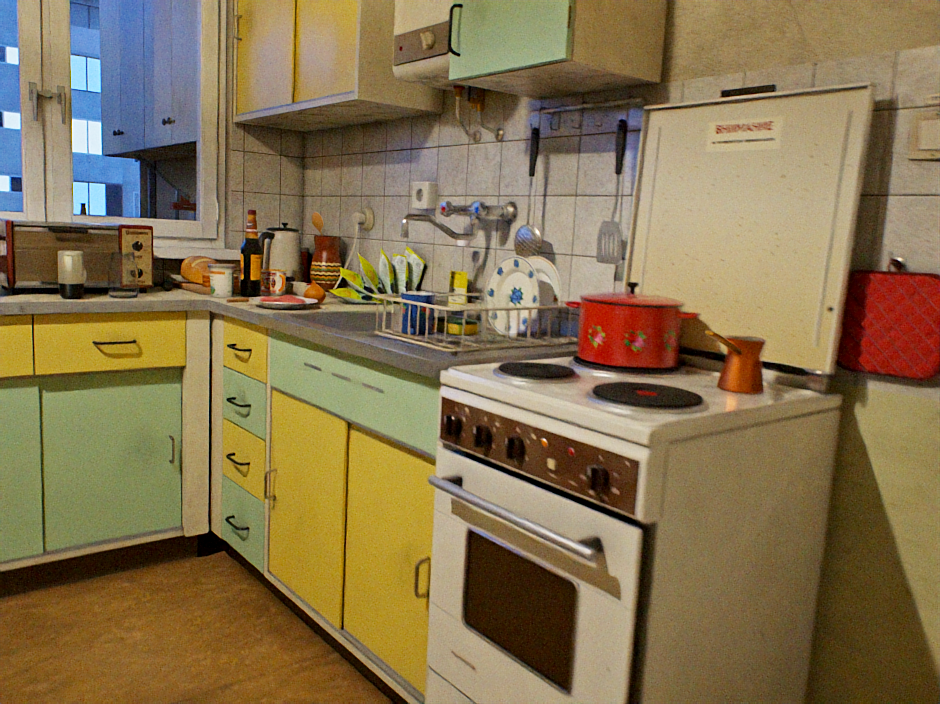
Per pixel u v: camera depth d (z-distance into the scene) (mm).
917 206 1365
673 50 1741
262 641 2063
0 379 2097
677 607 1214
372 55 2225
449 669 1508
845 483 1488
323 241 2803
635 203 1756
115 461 2334
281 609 2239
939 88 1329
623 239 1878
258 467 2209
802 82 1515
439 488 1418
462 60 1834
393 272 2463
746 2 1598
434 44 2004
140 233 2408
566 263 2028
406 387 1612
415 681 1679
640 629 1186
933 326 1332
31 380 2148
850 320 1441
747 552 1323
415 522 1648
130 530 2392
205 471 2470
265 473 2118
